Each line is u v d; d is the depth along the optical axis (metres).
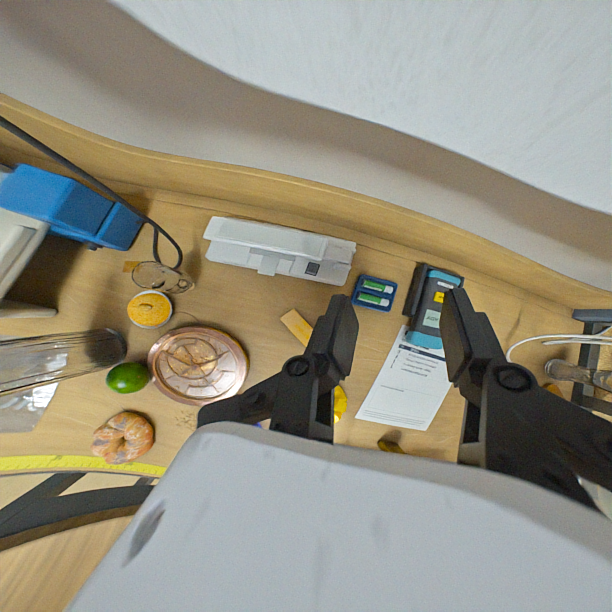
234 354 0.274
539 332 0.366
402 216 0.249
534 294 0.371
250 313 0.298
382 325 0.322
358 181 0.237
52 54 0.162
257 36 0.057
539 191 0.167
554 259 0.271
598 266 0.256
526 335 0.360
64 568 0.290
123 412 0.255
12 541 0.291
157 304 0.266
